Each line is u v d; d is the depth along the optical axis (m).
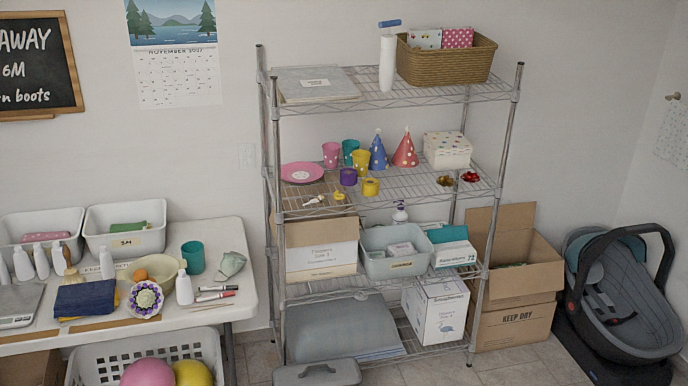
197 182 2.400
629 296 2.888
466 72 2.118
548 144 2.772
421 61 2.048
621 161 2.942
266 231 2.557
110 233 2.223
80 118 2.157
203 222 2.439
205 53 2.156
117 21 2.032
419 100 2.483
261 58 2.186
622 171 2.976
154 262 2.086
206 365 2.661
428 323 2.625
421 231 2.526
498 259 2.971
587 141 2.824
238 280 2.114
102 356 2.517
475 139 2.651
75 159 2.225
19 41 1.973
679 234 2.711
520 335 2.867
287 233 2.256
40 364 2.481
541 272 2.670
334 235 2.306
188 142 2.308
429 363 2.787
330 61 2.299
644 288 2.815
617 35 2.581
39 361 2.473
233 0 2.097
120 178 2.307
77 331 1.865
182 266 2.035
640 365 2.587
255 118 2.332
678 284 2.748
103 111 2.166
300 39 2.227
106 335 1.884
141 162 2.298
